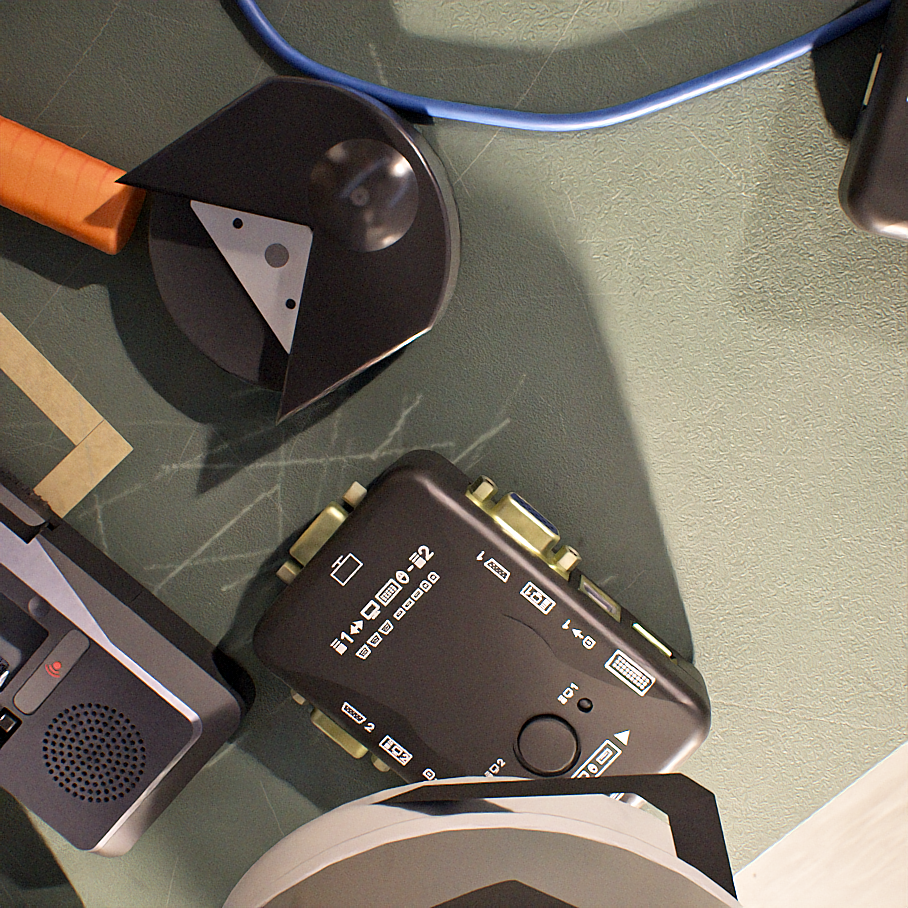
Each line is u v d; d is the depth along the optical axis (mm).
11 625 380
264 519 382
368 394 372
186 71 362
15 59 367
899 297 353
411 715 359
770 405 361
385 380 371
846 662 371
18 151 356
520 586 351
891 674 370
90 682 369
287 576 367
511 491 373
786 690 374
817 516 365
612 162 355
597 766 356
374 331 340
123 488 385
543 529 355
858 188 322
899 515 363
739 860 384
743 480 365
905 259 351
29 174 356
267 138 335
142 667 368
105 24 363
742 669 375
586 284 361
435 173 335
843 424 360
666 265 358
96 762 373
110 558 389
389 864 159
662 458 367
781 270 355
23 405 384
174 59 362
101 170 357
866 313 354
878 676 371
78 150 362
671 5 346
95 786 374
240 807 398
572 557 357
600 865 158
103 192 355
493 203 360
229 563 385
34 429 385
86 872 407
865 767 376
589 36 350
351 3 355
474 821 166
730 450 364
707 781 381
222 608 388
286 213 338
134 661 368
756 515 367
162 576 388
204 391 377
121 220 356
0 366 382
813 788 378
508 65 353
